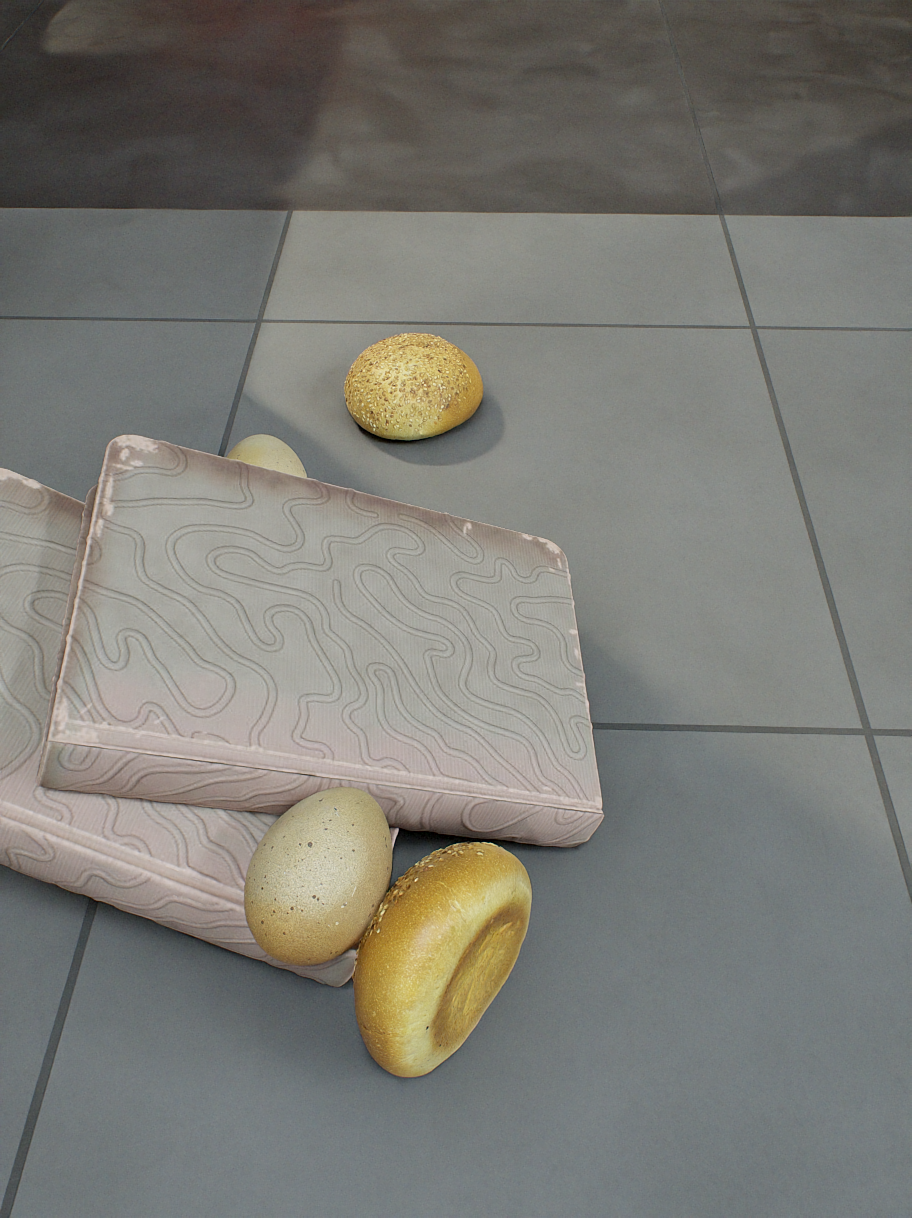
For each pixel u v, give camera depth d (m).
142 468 0.383
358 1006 0.313
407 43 0.949
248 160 0.793
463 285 0.672
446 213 0.736
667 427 0.573
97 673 0.330
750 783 0.420
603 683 0.454
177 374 0.609
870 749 0.430
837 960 0.370
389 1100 0.339
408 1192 0.321
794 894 0.387
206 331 0.638
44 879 0.341
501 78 0.895
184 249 0.705
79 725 0.318
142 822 0.339
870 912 0.382
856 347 0.624
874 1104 0.338
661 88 0.879
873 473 0.547
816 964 0.369
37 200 0.752
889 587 0.492
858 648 0.467
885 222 0.725
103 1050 0.351
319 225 0.726
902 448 0.560
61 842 0.325
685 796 0.416
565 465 0.552
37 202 0.750
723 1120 0.335
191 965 0.370
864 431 0.570
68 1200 0.320
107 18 0.996
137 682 0.333
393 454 0.559
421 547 0.417
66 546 0.387
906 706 0.445
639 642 0.470
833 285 0.670
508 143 0.811
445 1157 0.328
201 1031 0.355
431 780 0.358
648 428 0.573
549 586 0.435
